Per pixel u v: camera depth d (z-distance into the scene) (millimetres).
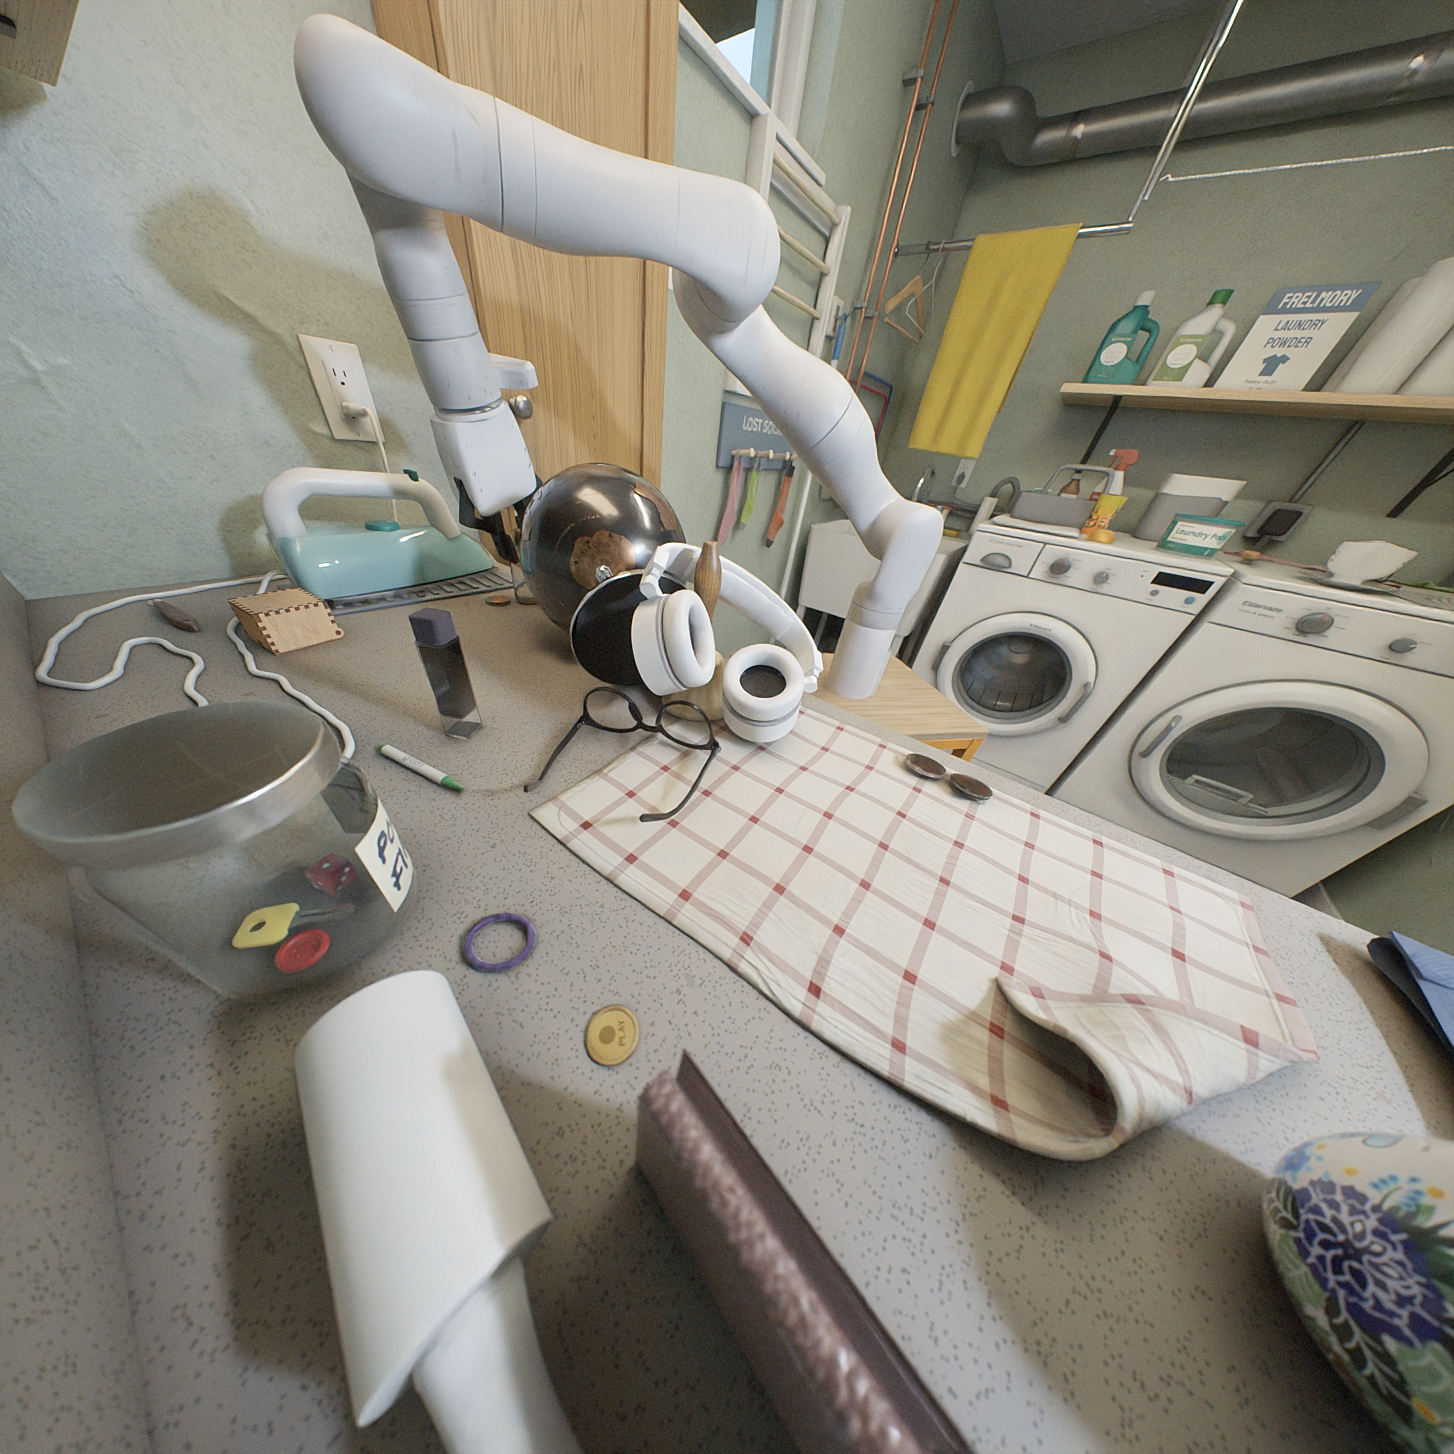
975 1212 164
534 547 426
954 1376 134
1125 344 1484
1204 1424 131
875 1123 182
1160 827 1504
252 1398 119
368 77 280
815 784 361
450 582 646
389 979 165
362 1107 133
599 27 555
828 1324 83
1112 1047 195
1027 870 306
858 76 1060
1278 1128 196
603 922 243
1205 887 309
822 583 1892
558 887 258
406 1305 105
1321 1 1179
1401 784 1110
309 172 511
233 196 479
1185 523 1285
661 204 369
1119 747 1479
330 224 539
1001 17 1373
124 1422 110
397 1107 133
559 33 529
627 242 380
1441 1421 111
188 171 453
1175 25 1315
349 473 528
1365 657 1095
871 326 1533
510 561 590
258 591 520
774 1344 90
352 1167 124
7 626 384
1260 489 1578
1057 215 1597
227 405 540
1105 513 1500
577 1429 120
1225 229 1405
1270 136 1298
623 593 376
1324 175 1274
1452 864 1148
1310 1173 146
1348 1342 126
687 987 219
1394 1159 136
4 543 465
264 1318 130
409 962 216
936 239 1690
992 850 317
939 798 362
